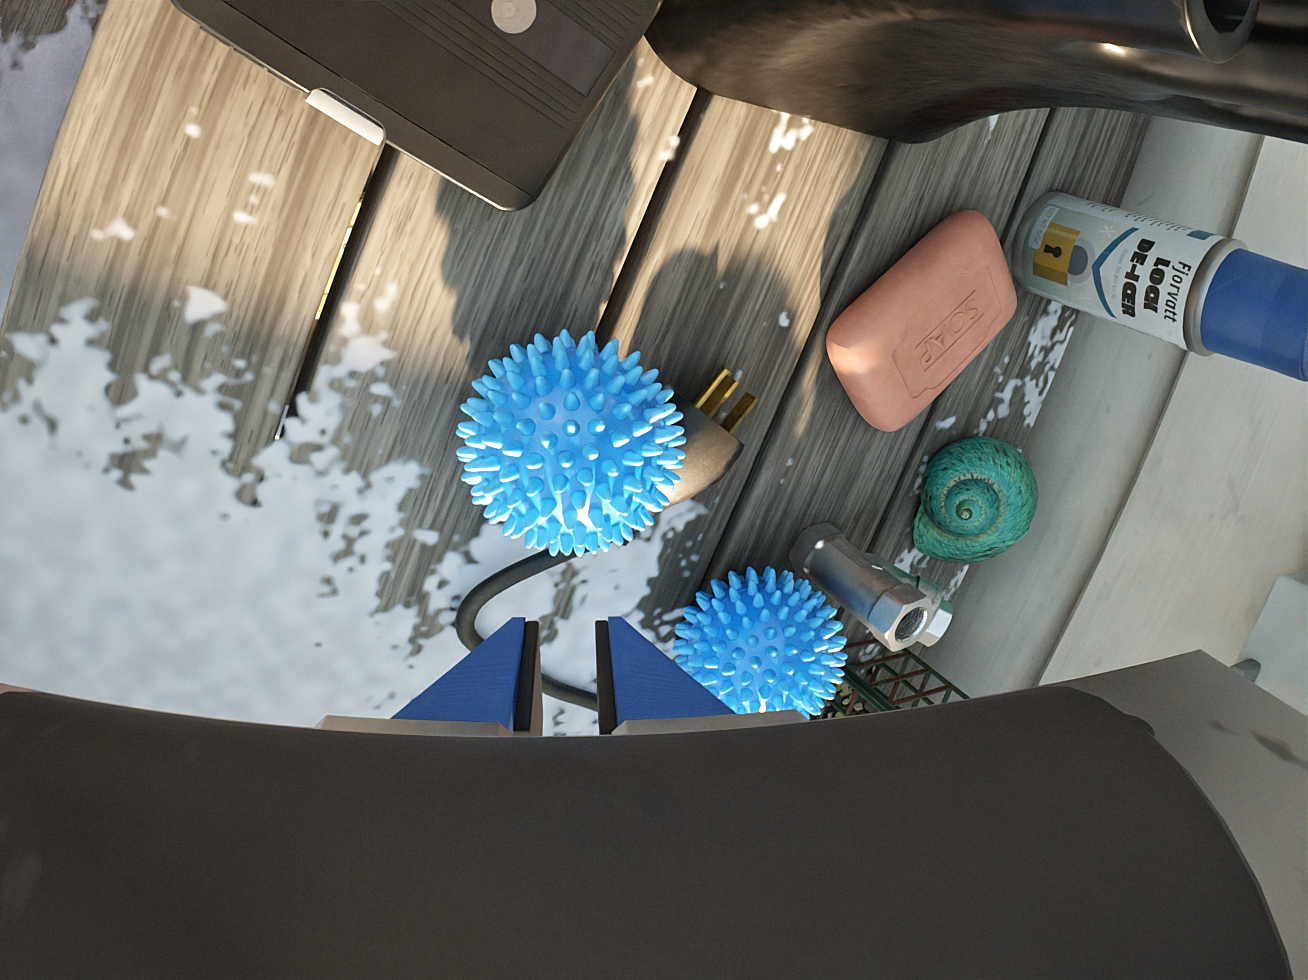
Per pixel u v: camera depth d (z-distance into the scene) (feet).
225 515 0.750
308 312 0.778
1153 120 1.608
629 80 0.937
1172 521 1.304
